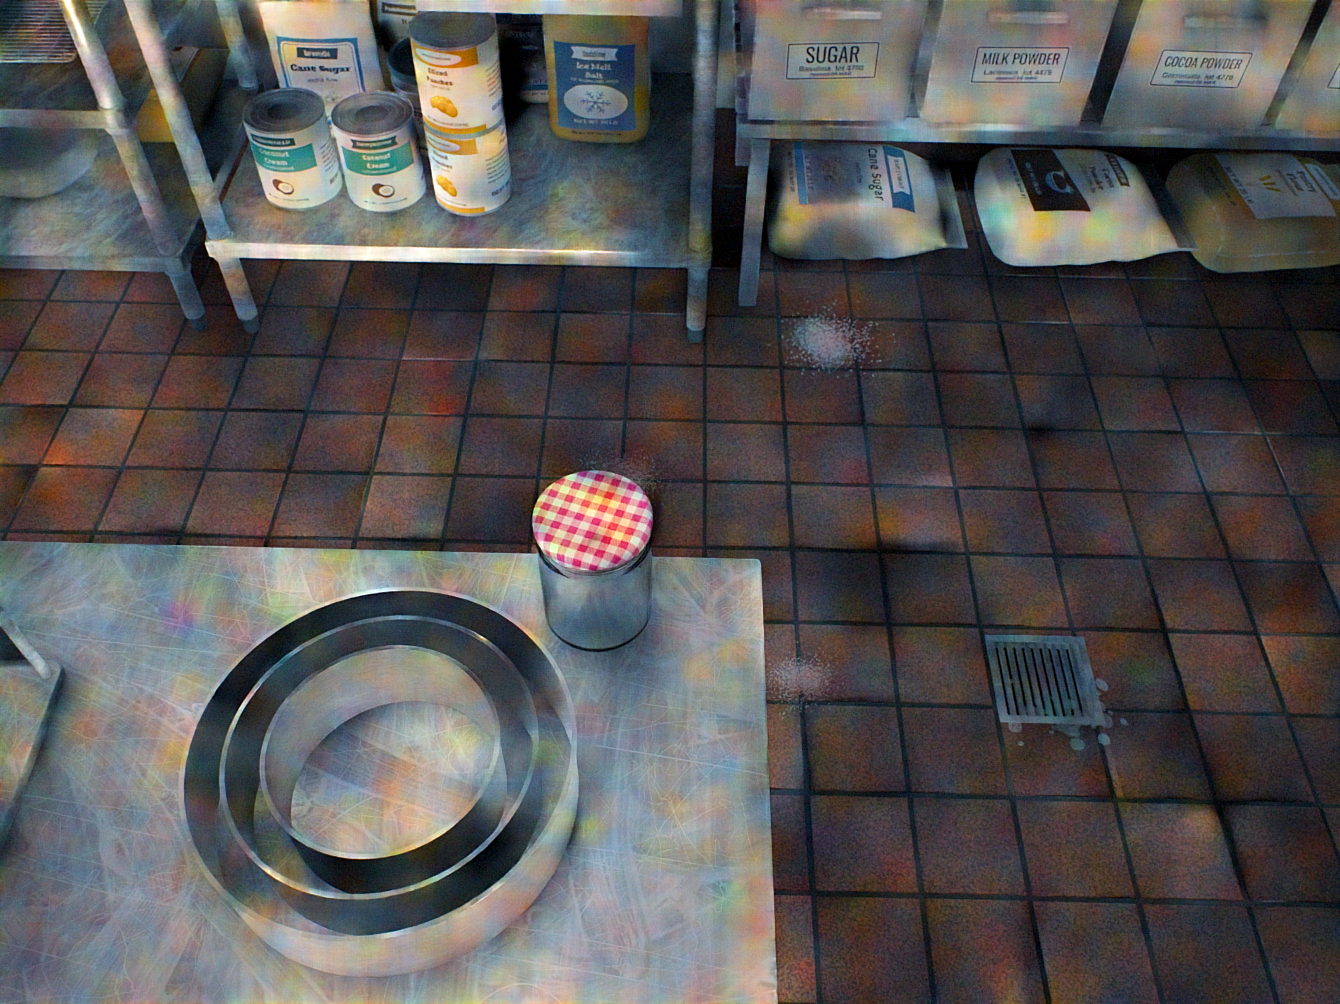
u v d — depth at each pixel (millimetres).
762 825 791
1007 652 1957
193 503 2138
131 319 2456
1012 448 2248
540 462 2214
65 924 742
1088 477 2202
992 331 2465
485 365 2379
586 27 2294
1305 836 1745
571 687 858
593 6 1870
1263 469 2221
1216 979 1608
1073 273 2592
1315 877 1704
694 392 2336
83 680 857
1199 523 2133
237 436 2244
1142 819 1759
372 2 2432
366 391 2327
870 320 2487
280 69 2355
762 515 2133
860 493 2170
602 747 827
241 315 2389
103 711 841
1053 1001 1587
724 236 2663
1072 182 2566
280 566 926
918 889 1688
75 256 2275
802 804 1768
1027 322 2489
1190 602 2019
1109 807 1771
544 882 756
